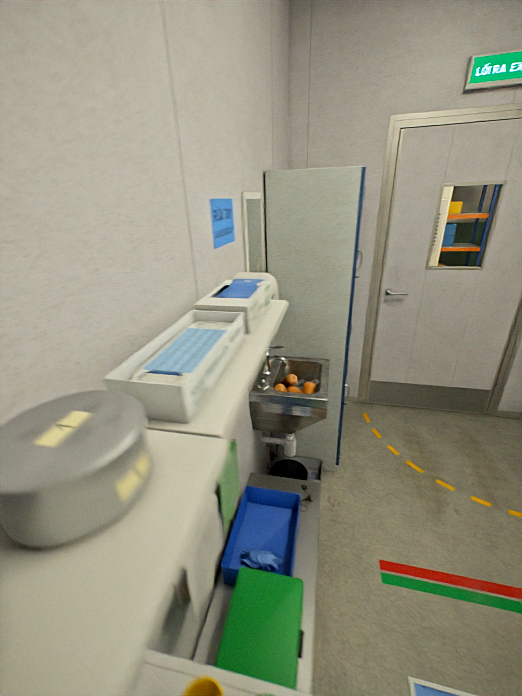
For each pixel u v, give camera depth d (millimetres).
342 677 1247
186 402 419
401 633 1363
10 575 245
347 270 1590
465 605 1450
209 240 904
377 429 2522
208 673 627
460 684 1227
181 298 756
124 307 550
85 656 200
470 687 1220
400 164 2073
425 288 2348
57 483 233
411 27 1814
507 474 2100
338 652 1312
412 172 2077
